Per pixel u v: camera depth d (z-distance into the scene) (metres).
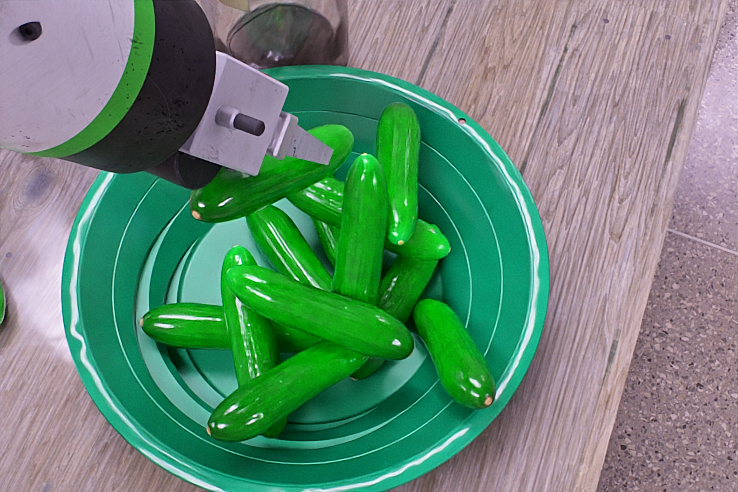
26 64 0.363
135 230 0.798
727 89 1.873
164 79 0.432
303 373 0.699
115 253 0.780
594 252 0.837
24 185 0.870
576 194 0.864
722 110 1.850
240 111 0.498
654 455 1.545
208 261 0.831
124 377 0.725
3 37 0.349
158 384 0.757
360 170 0.697
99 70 0.394
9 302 0.818
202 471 0.679
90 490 0.745
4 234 0.848
